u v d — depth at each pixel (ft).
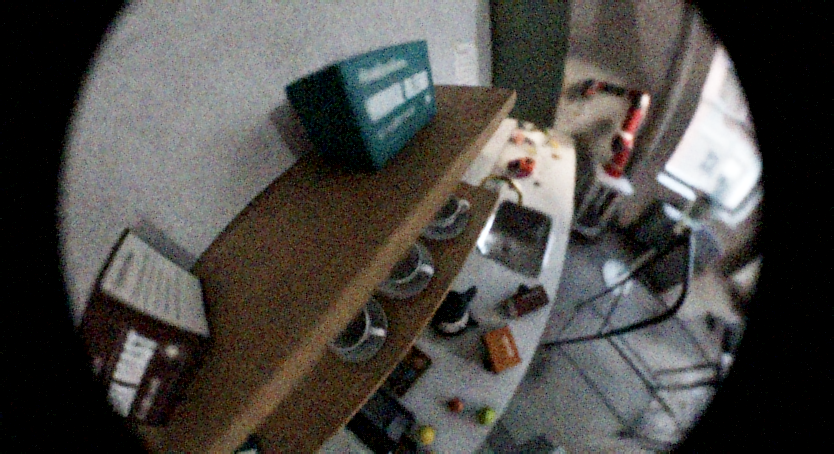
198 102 0.381
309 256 0.425
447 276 1.269
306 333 0.300
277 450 0.539
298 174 0.730
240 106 0.525
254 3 0.339
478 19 1.552
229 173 0.590
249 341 0.294
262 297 0.368
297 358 0.283
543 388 2.982
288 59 0.586
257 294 0.376
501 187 3.611
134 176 0.249
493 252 3.470
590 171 4.854
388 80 0.489
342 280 0.367
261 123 0.629
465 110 0.799
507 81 2.348
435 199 0.514
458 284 2.699
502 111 0.791
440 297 1.182
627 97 2.271
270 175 0.754
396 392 1.748
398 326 1.108
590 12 1.880
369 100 0.458
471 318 2.330
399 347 1.017
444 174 0.517
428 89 0.692
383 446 0.952
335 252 0.418
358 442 0.970
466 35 1.511
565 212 3.001
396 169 0.579
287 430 0.659
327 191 0.587
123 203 0.223
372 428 1.079
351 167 0.650
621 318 3.196
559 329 3.818
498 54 2.109
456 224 1.493
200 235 0.540
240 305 0.360
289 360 0.267
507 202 3.519
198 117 0.404
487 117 0.714
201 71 0.338
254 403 0.204
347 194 0.550
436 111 0.808
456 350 2.094
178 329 0.207
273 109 0.645
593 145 4.261
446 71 1.512
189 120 0.379
